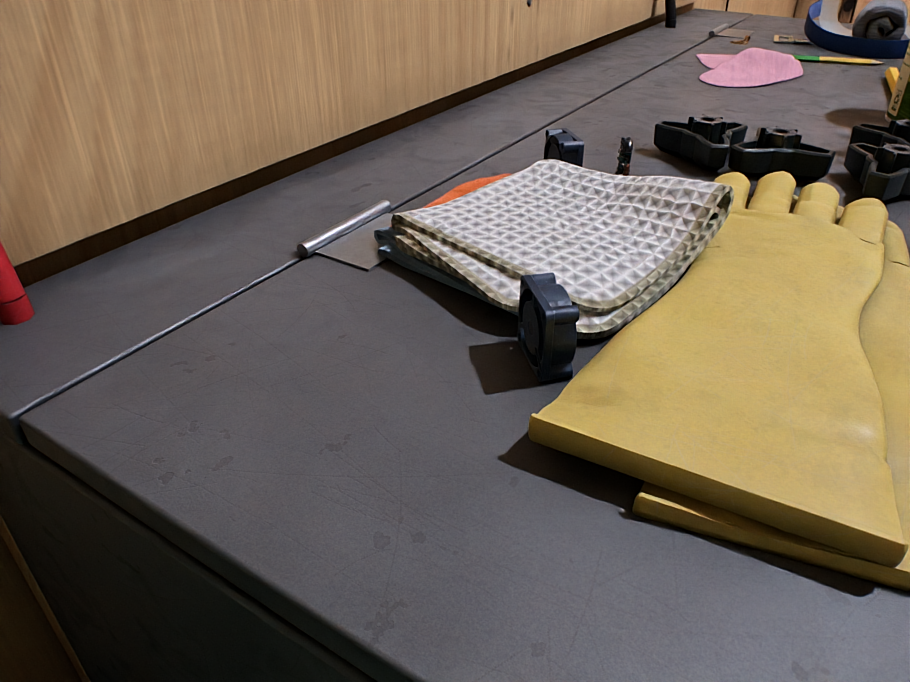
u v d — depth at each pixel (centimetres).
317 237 36.2
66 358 28.0
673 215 33.3
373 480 22.4
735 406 23.0
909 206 41.7
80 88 32.6
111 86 33.9
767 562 19.7
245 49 40.0
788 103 61.3
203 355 28.3
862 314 30.4
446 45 56.4
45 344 28.9
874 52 77.7
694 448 21.3
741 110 59.3
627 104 60.6
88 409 25.3
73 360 27.9
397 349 28.7
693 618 18.2
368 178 45.2
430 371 27.4
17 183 31.5
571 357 26.3
